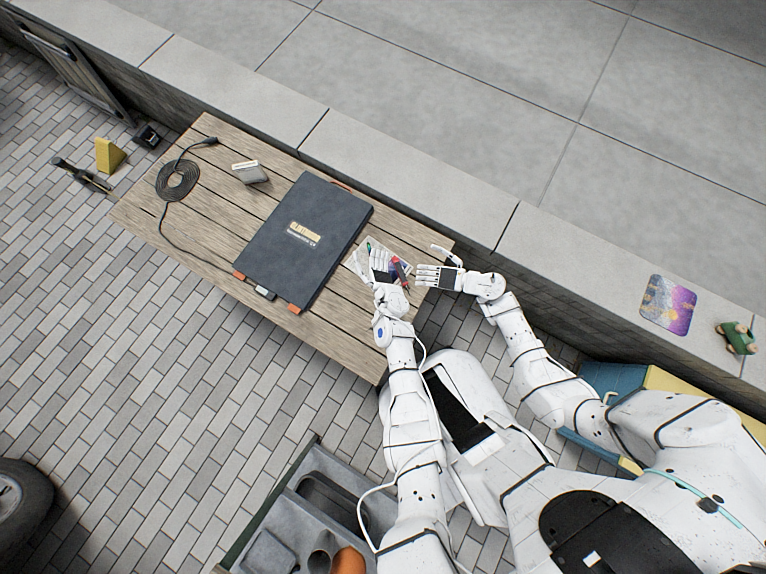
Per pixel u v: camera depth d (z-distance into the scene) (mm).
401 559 320
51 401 1365
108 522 1232
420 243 989
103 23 1289
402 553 326
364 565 776
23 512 1093
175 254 976
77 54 1413
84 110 1846
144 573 1182
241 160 1081
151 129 1696
